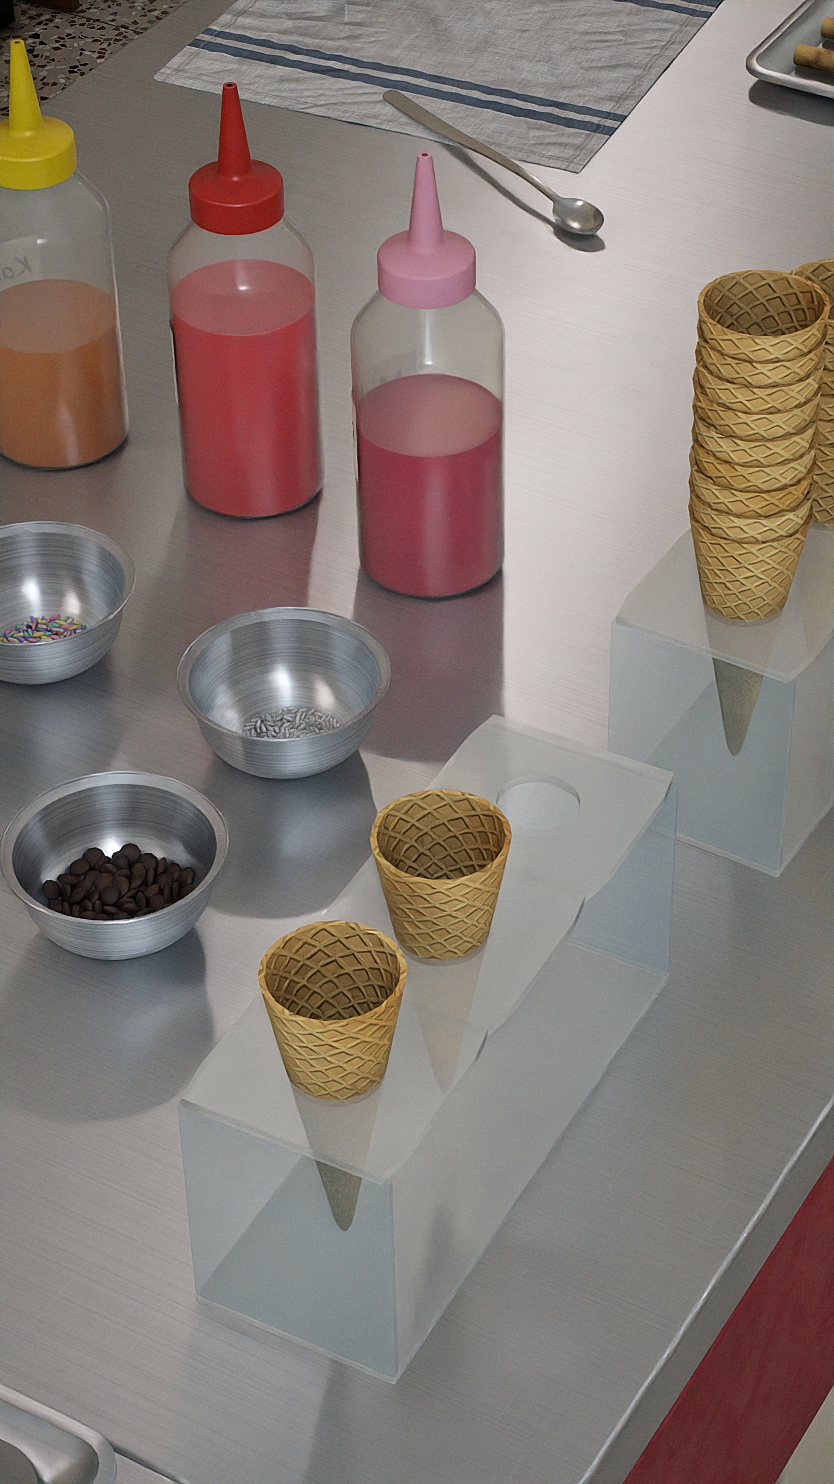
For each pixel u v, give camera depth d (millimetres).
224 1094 1159
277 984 1011
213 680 1316
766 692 1338
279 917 1234
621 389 1523
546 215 1654
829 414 1214
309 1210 1114
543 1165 1129
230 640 1317
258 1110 1153
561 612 1385
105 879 1234
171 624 1383
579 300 1587
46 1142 1142
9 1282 1091
